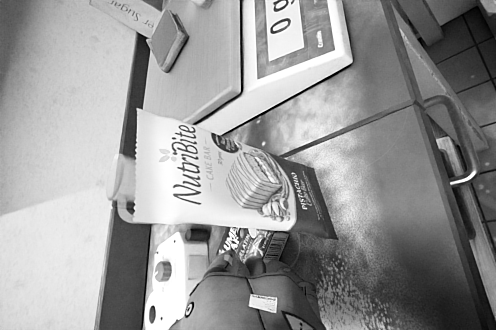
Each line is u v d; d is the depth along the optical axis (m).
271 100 0.339
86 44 0.597
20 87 0.490
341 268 0.256
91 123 0.553
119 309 0.472
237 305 0.145
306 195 0.250
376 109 0.267
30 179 0.459
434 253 0.208
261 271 0.250
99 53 0.611
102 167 0.542
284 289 0.156
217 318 0.138
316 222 0.239
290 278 0.168
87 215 0.499
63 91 0.536
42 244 0.444
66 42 0.569
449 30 1.096
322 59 0.279
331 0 0.294
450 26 1.097
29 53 0.516
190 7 0.437
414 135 0.237
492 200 0.887
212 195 0.176
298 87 0.316
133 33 0.689
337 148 0.289
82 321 0.448
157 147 0.179
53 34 0.557
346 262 0.255
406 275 0.218
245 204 0.194
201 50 0.373
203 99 0.338
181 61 0.414
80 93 0.557
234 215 0.184
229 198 0.185
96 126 0.558
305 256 0.287
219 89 0.317
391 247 0.230
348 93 0.294
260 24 0.336
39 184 0.465
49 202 0.467
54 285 0.438
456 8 1.053
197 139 0.192
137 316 0.487
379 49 0.280
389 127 0.254
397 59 0.264
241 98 0.333
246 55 0.337
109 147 0.563
